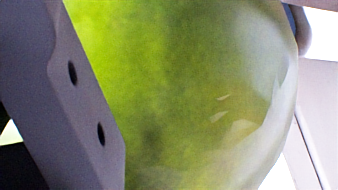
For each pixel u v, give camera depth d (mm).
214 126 141
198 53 137
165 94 135
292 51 162
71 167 82
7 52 72
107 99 133
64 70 79
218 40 140
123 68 133
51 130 79
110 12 133
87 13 134
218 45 140
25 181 93
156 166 138
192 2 138
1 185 93
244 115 145
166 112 135
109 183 88
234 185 151
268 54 150
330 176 300
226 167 146
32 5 68
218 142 142
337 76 336
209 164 143
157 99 135
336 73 336
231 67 142
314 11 435
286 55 156
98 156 85
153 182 139
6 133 137
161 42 134
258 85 147
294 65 162
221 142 143
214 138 141
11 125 136
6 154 97
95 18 133
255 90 147
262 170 159
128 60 133
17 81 74
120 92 133
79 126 81
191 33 137
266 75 149
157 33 134
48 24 70
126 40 133
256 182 159
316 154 301
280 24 156
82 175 83
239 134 146
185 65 136
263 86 149
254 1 149
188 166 140
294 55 164
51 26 70
